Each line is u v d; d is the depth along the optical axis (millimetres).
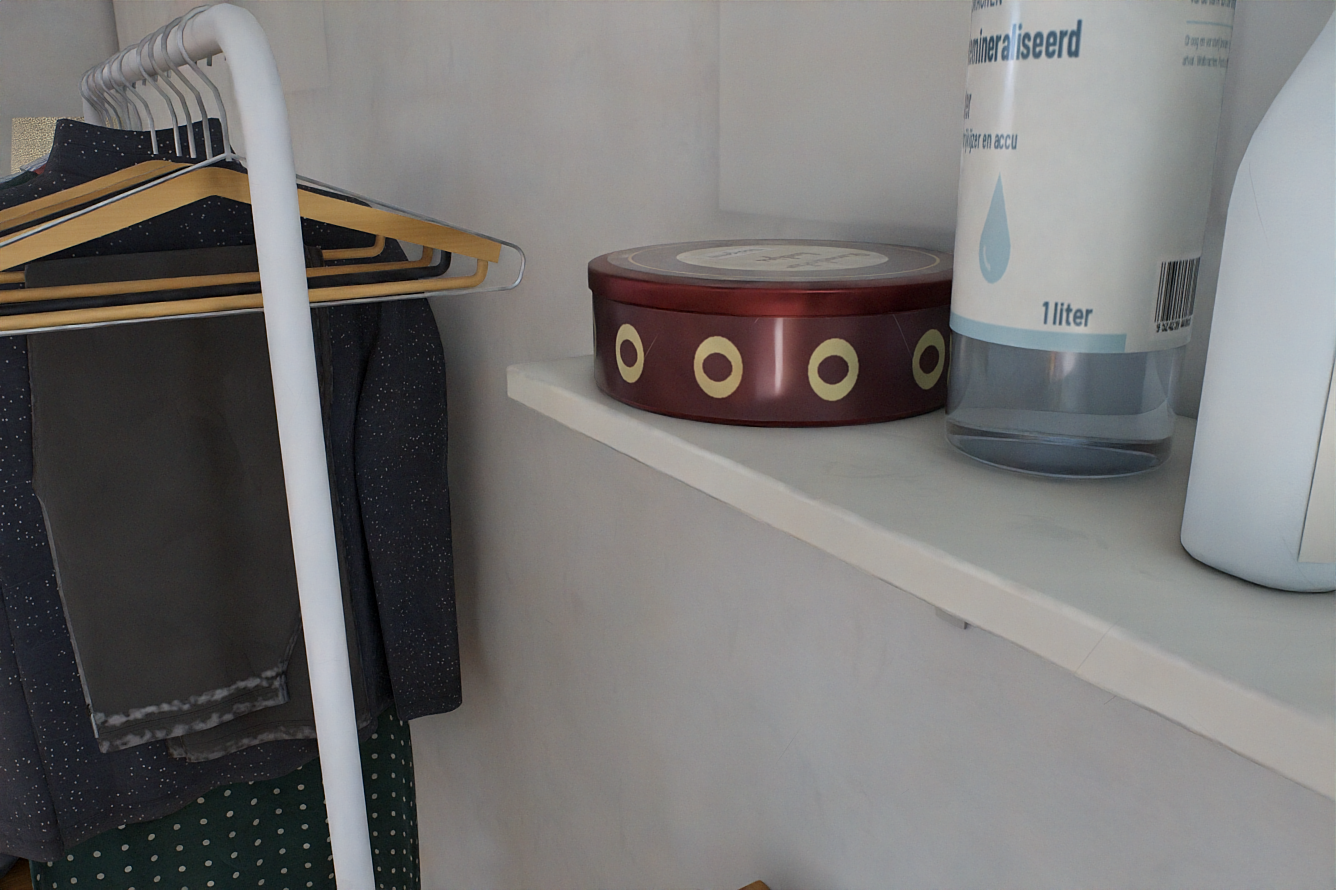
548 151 973
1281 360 280
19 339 940
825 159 659
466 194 1154
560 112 941
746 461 418
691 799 951
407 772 1374
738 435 453
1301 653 263
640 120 832
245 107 545
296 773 1305
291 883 1342
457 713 1500
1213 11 343
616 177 878
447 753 1577
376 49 1322
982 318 392
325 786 670
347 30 1406
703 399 467
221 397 975
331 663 640
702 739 915
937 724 660
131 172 903
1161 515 357
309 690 1114
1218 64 353
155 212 691
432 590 1248
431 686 1282
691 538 874
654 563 935
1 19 3220
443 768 1609
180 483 977
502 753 1366
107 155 957
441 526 1217
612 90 860
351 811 673
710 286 450
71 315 681
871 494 380
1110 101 346
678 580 904
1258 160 281
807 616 756
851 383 457
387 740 1370
